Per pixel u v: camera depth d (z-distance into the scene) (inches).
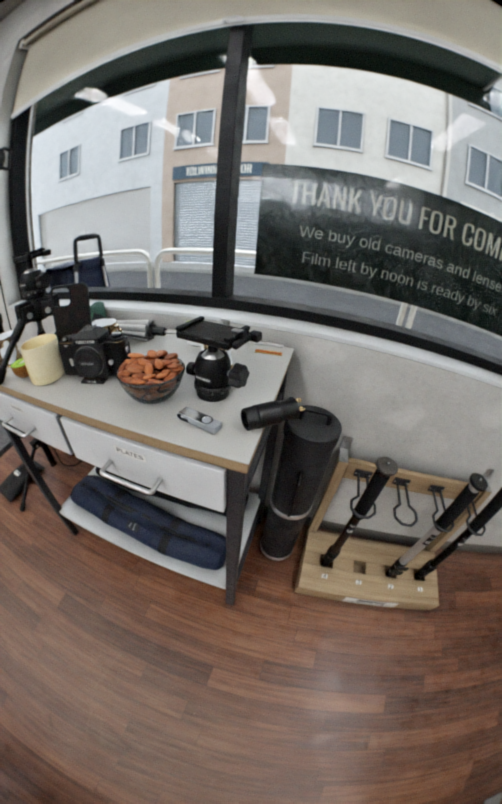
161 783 9.51
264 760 13.50
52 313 19.41
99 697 17.49
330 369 25.83
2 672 14.99
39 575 28.49
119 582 30.75
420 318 189.22
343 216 21.08
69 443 18.18
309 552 34.81
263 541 35.31
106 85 35.78
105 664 21.27
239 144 19.20
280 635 27.13
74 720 13.83
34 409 16.88
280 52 26.96
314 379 26.93
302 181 20.11
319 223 22.14
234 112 15.98
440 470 28.23
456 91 20.59
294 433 22.28
